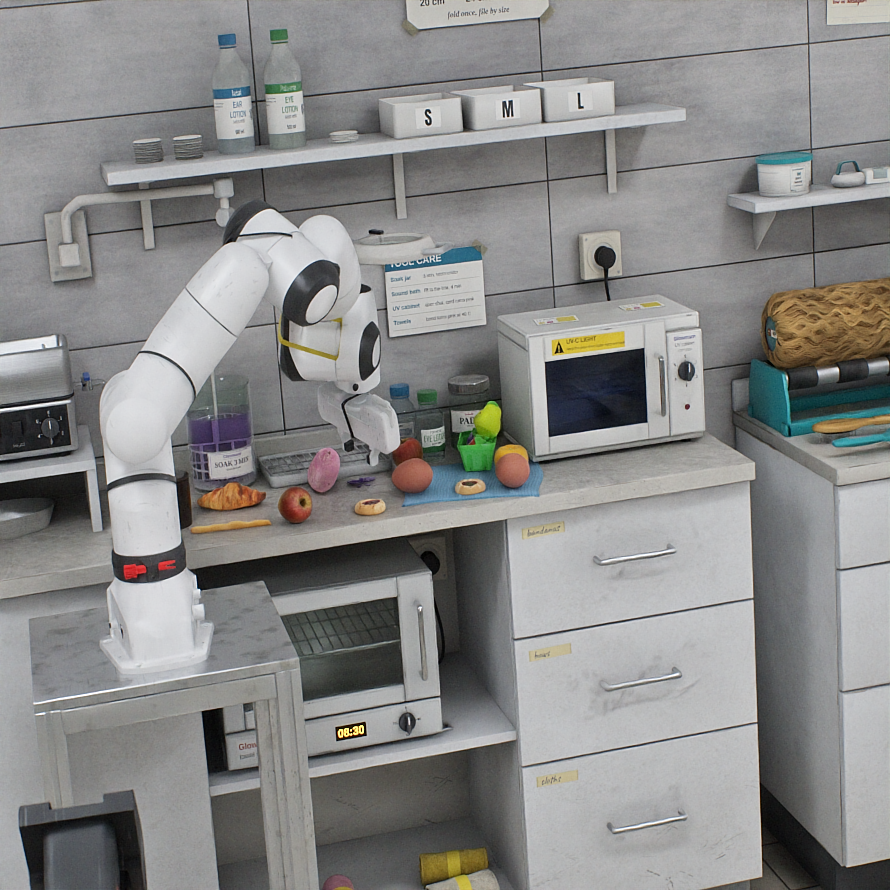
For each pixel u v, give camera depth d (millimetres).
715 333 3931
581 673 3481
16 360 3327
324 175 3666
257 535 3278
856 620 3560
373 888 3717
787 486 3732
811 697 3732
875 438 3541
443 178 3725
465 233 3757
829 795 3698
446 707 3625
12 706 3229
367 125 3668
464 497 3385
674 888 3616
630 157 3812
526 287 3810
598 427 3709
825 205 3937
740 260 3913
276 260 2904
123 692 2776
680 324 3570
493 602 3558
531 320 3627
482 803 3864
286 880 3277
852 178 3803
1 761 3243
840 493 3501
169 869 3356
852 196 3783
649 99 3798
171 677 2799
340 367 3287
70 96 3520
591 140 3785
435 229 3741
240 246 2862
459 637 3904
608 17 3745
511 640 3456
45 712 2760
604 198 3815
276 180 3644
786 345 3723
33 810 1335
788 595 3791
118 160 3564
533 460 3551
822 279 3967
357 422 3460
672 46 3789
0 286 3554
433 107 3495
